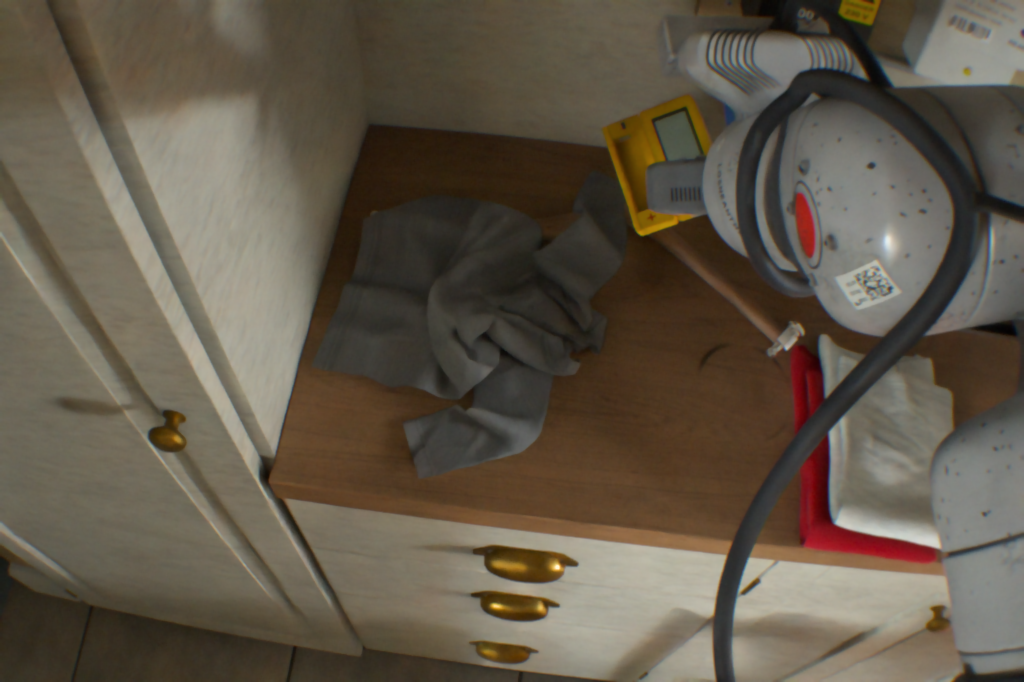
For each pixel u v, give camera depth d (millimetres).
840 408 207
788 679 1278
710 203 350
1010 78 631
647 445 776
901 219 167
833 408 209
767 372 810
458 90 915
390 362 819
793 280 291
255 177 619
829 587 850
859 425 753
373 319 844
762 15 639
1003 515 157
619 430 784
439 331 818
